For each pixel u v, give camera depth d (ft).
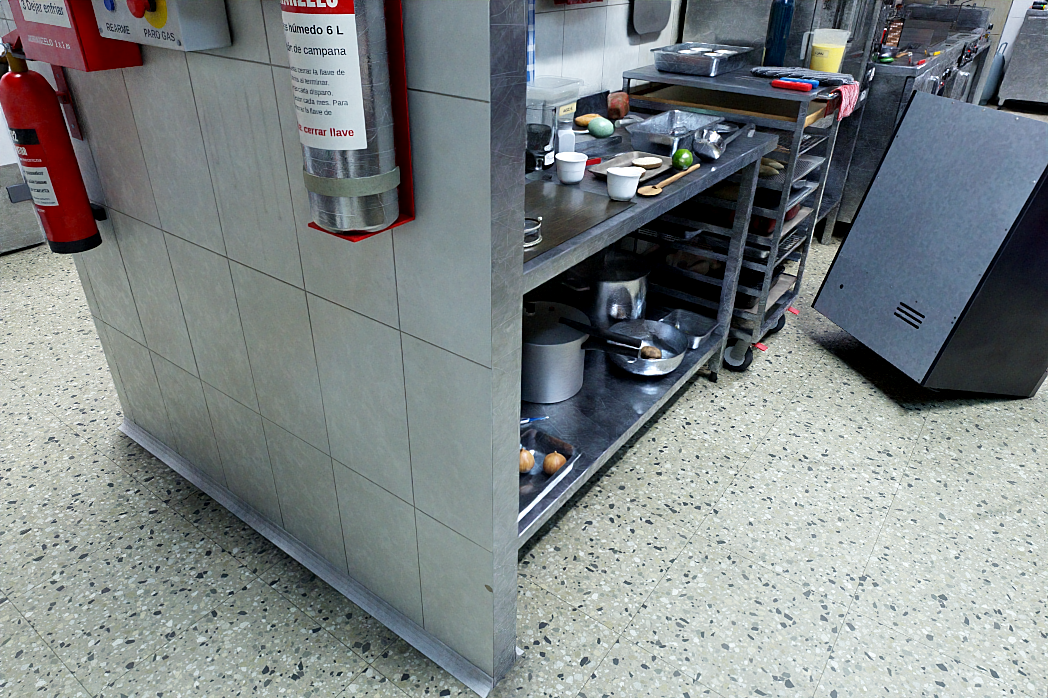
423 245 3.492
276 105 3.760
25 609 5.360
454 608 4.747
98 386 8.009
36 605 5.394
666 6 8.246
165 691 4.799
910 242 7.782
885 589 5.664
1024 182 6.668
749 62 8.414
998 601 5.578
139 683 4.847
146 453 6.991
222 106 4.066
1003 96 22.319
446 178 3.218
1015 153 6.774
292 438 5.208
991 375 7.697
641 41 8.222
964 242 7.183
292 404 4.995
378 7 2.809
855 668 5.039
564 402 6.741
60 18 4.062
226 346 5.265
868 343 8.189
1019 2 22.407
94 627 5.232
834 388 8.226
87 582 5.592
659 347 7.536
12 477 6.652
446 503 4.293
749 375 8.444
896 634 5.294
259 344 4.938
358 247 3.816
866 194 8.414
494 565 4.273
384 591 5.288
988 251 6.937
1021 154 6.719
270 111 3.812
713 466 6.962
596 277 7.345
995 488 6.747
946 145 7.475
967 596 5.616
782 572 5.800
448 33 2.887
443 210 3.311
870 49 10.191
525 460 5.719
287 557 5.852
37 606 5.386
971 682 4.958
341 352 4.336
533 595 5.554
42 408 7.622
